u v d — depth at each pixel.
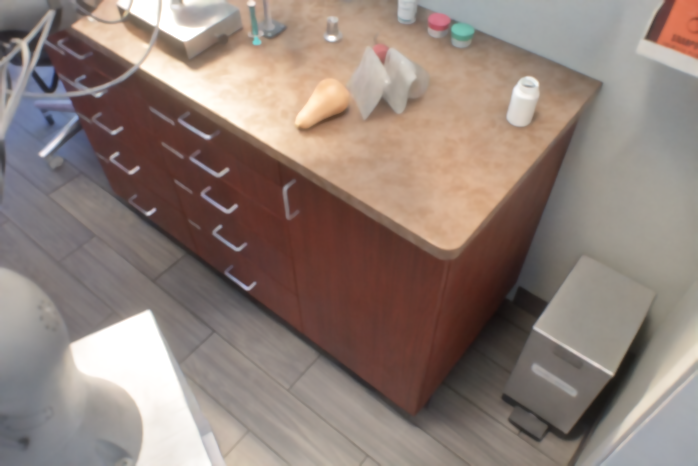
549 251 1.667
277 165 1.198
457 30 1.296
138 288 1.955
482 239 1.164
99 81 1.528
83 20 1.372
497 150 1.108
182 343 1.830
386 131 1.140
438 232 0.986
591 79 1.243
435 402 1.716
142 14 1.299
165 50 1.300
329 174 1.068
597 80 1.241
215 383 1.749
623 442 1.005
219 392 1.732
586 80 1.240
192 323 1.874
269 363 1.790
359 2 1.424
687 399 0.832
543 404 1.587
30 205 2.178
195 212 1.680
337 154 1.100
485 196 1.036
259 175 1.277
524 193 1.265
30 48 1.774
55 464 0.801
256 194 1.347
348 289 1.349
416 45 1.316
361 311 1.378
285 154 1.101
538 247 1.686
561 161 1.424
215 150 1.340
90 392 0.857
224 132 1.257
